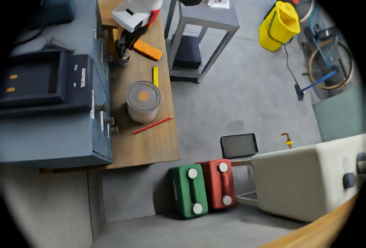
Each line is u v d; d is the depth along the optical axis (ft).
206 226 2.986
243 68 6.274
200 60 4.827
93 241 2.721
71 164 1.335
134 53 2.160
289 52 7.339
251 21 7.184
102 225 3.546
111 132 1.846
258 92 6.167
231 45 6.427
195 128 5.168
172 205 4.454
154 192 4.423
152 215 4.258
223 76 5.930
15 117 0.817
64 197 1.901
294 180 2.346
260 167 3.068
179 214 4.045
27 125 0.828
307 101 6.815
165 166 4.661
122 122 1.907
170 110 2.090
